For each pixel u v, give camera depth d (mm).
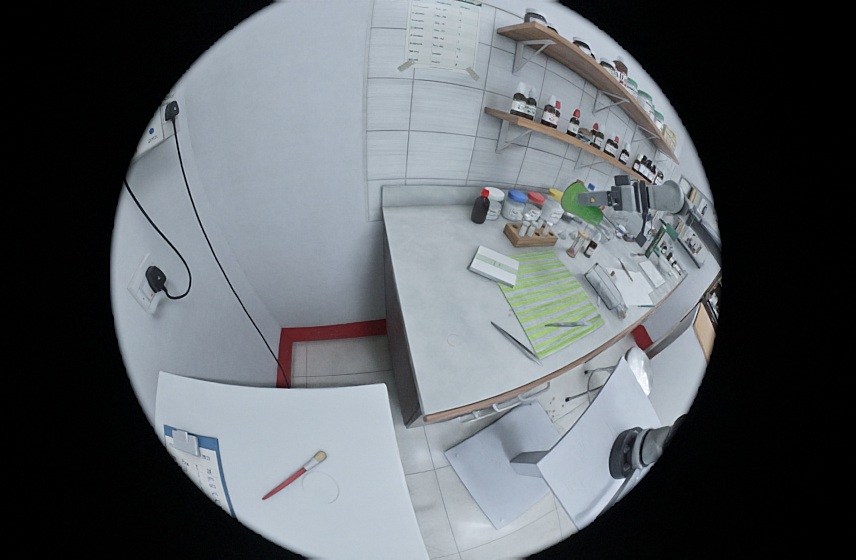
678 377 518
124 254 133
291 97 361
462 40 322
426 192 654
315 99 387
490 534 455
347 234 723
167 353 245
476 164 622
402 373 566
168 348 254
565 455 306
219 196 475
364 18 244
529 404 1003
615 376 439
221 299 545
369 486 164
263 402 213
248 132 383
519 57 352
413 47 332
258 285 789
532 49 326
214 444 138
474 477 725
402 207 670
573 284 499
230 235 586
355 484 163
